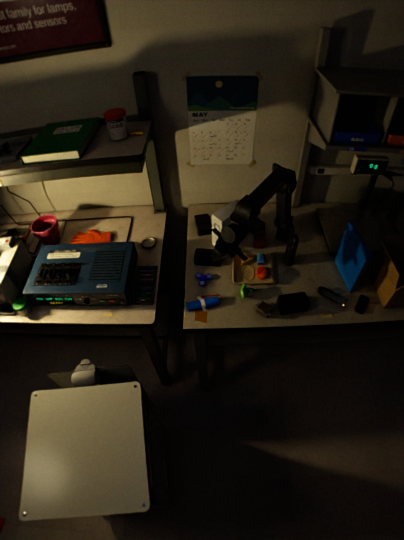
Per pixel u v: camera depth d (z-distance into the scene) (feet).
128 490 2.958
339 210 5.177
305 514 4.832
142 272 4.645
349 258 4.186
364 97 3.900
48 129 4.097
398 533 4.537
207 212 5.503
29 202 5.184
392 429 5.612
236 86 4.056
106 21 3.379
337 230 4.874
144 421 3.621
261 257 4.653
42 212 5.819
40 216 5.481
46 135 3.972
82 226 5.468
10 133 4.335
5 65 3.717
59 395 3.652
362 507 4.812
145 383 6.627
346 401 6.086
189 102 4.255
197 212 5.516
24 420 6.115
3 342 7.359
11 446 5.755
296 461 5.437
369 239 4.722
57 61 3.728
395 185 5.217
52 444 3.269
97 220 5.542
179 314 7.691
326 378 6.447
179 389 6.513
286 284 4.452
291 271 4.593
